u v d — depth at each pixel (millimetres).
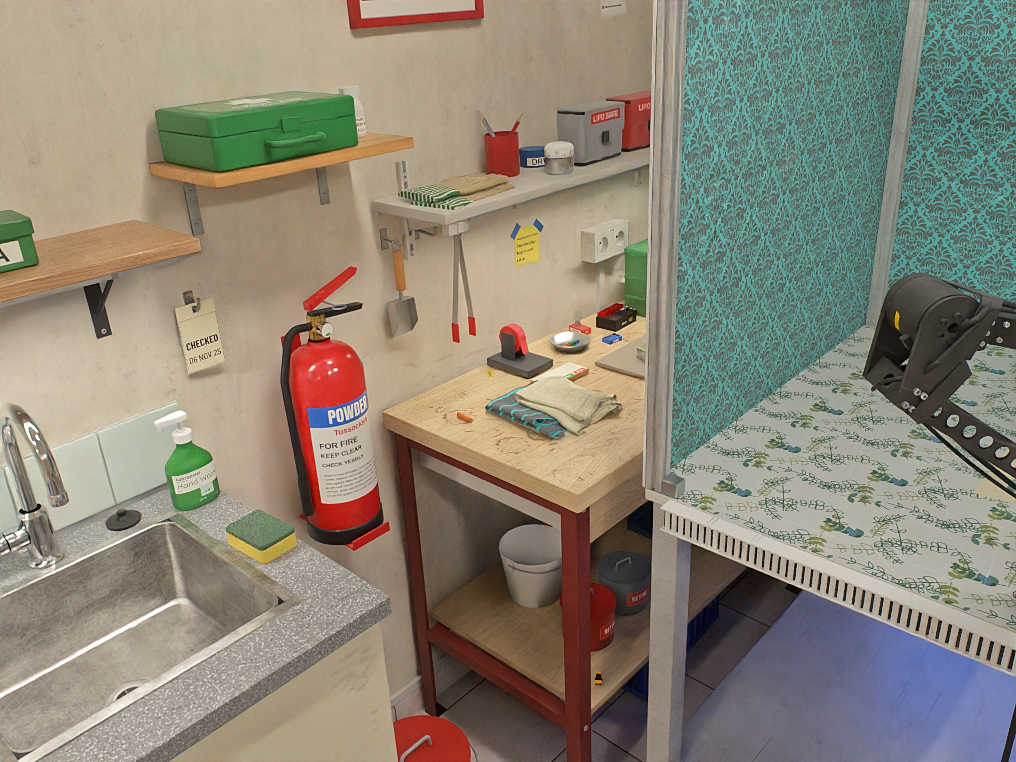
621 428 1720
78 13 1241
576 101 2082
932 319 892
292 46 1498
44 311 1308
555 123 2047
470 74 1813
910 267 2003
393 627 2074
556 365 2018
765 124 1465
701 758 1748
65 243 1249
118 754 982
